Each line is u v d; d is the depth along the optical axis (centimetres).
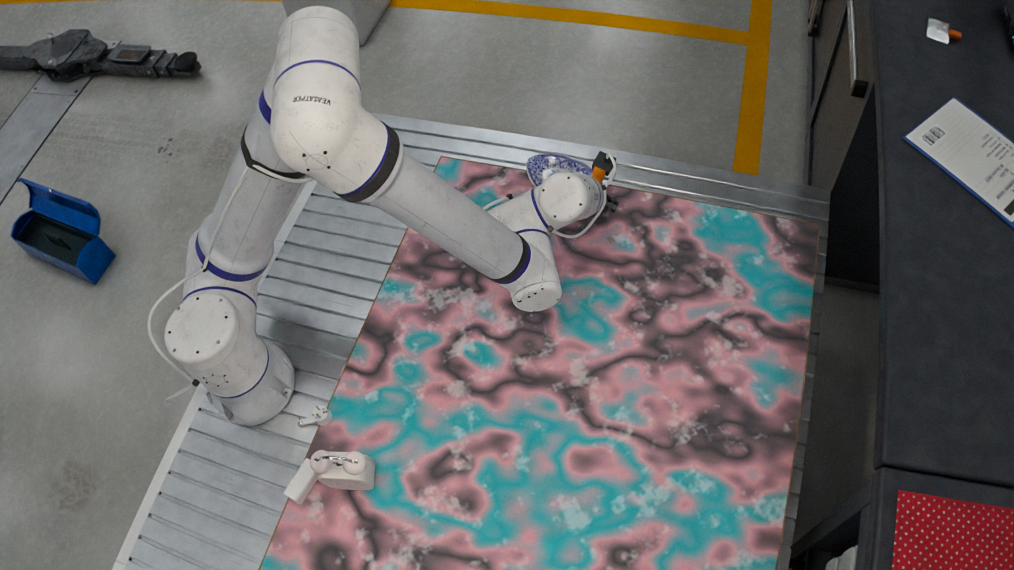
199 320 133.3
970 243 129.1
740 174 174.8
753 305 155.3
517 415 147.5
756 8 320.5
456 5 340.3
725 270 160.7
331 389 154.7
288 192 123.8
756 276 159.1
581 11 328.8
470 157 186.0
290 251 175.7
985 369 115.3
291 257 174.7
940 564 99.3
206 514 143.0
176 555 138.6
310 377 156.7
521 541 133.8
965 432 110.0
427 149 190.0
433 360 156.0
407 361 156.5
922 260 128.3
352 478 132.2
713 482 135.9
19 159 320.6
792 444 138.0
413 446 146.0
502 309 161.1
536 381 151.1
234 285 140.1
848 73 204.7
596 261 165.3
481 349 156.3
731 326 153.2
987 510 102.4
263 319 166.0
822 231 163.7
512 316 159.9
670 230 167.9
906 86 152.5
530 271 135.1
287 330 163.7
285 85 97.9
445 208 116.1
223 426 152.2
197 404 156.0
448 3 341.9
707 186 173.8
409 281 167.4
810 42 292.3
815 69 275.2
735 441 139.7
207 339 130.8
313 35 102.6
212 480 145.7
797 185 171.5
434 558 133.5
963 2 167.7
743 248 163.3
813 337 149.8
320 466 131.2
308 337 162.2
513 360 154.2
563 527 134.4
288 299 168.2
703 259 162.8
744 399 144.2
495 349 156.0
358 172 101.6
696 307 156.5
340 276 170.2
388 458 145.1
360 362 157.4
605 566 129.7
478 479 141.1
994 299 122.2
